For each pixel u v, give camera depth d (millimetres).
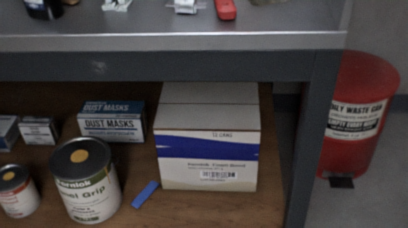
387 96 1210
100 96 1614
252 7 655
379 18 1446
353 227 1300
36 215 1179
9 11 708
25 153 1386
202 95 1152
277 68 627
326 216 1339
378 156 1529
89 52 642
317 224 1318
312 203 1383
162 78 661
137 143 1387
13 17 688
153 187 1223
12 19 682
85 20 660
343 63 1326
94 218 1130
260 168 1261
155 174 1271
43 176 1297
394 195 1386
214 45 611
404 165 1486
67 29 639
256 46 605
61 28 643
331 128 1306
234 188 1188
